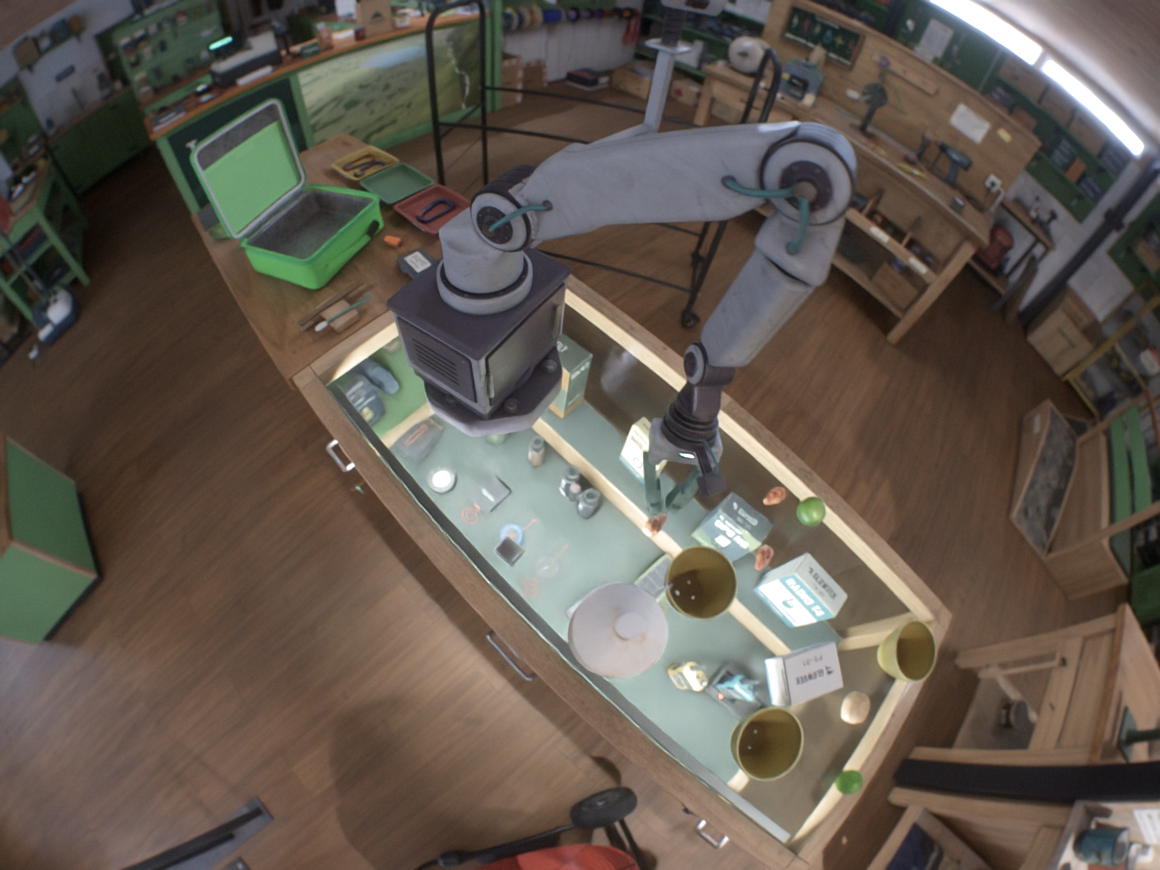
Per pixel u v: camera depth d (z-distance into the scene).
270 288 0.832
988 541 1.715
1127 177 1.234
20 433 1.491
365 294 0.833
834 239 0.276
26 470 1.022
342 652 1.339
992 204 1.624
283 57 1.850
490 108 3.074
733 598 0.557
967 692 1.367
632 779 1.236
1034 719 1.125
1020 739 1.090
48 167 1.583
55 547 1.028
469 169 2.619
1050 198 1.962
